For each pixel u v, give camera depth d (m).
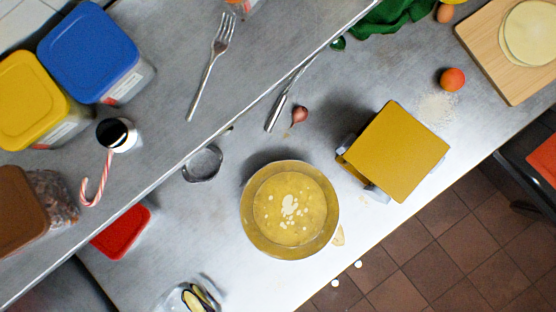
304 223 1.270
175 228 1.338
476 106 1.304
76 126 0.785
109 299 1.368
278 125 1.332
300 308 2.201
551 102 1.293
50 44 0.698
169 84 0.813
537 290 2.145
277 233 1.273
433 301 2.168
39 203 0.696
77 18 0.698
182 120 0.810
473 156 1.299
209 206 1.335
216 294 1.295
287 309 1.313
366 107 1.320
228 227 1.330
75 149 0.818
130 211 1.223
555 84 1.294
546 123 1.710
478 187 2.175
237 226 1.329
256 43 0.807
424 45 1.317
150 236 1.342
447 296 2.166
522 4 1.279
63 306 1.167
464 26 1.293
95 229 0.811
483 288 2.158
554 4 1.282
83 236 0.812
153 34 0.817
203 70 0.810
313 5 0.804
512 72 1.282
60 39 0.700
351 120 1.321
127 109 0.816
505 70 1.283
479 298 2.158
